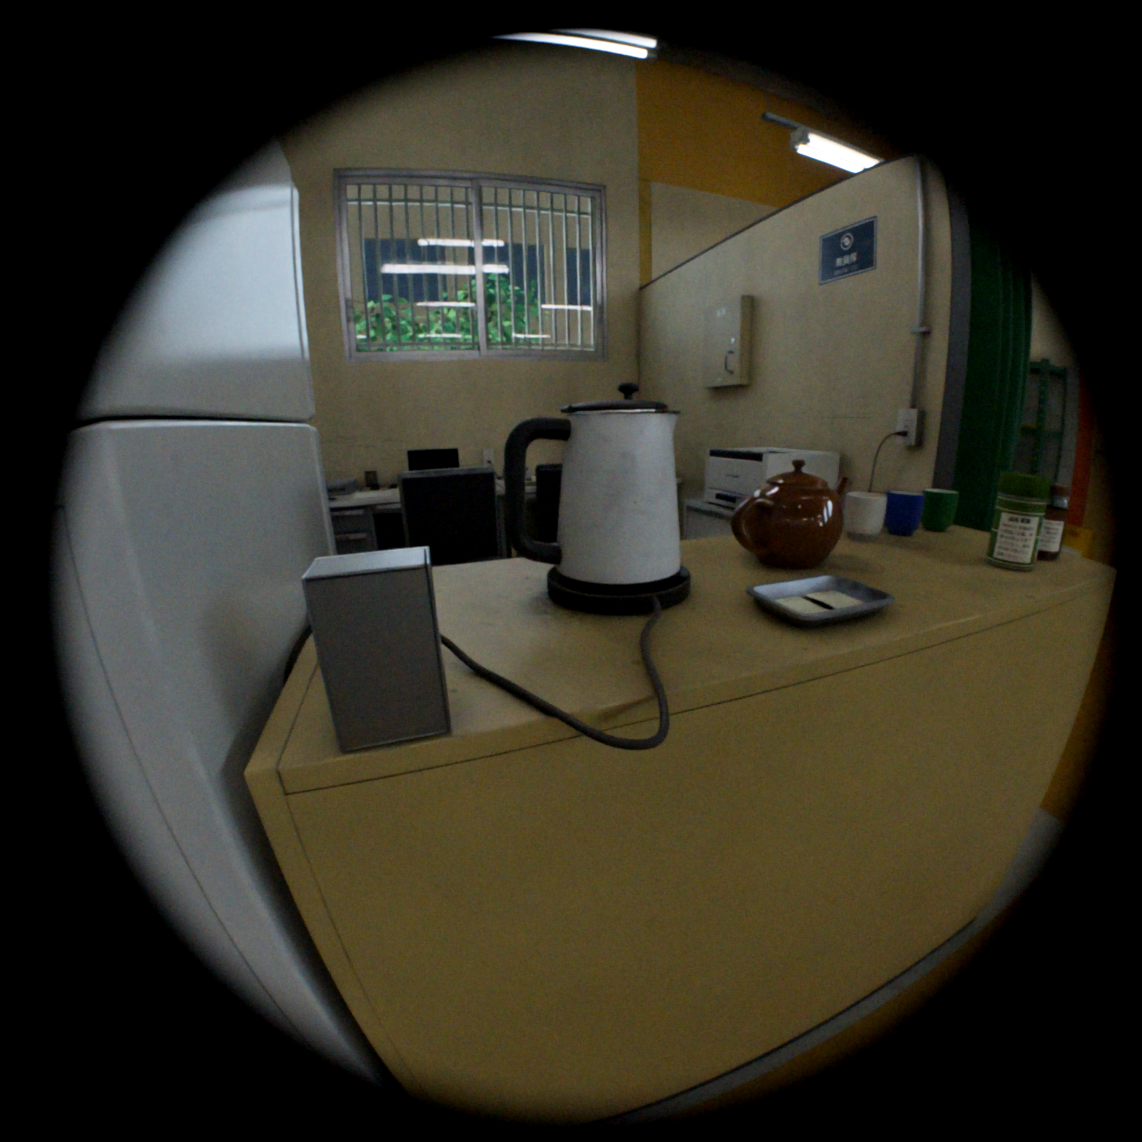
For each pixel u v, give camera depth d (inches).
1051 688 24.80
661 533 20.40
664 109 116.34
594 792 14.65
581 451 19.73
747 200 131.81
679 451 120.87
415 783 12.52
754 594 20.24
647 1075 22.58
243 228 15.72
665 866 16.86
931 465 58.67
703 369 101.24
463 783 13.01
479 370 123.03
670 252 129.61
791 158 131.76
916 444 59.43
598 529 19.95
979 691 21.16
